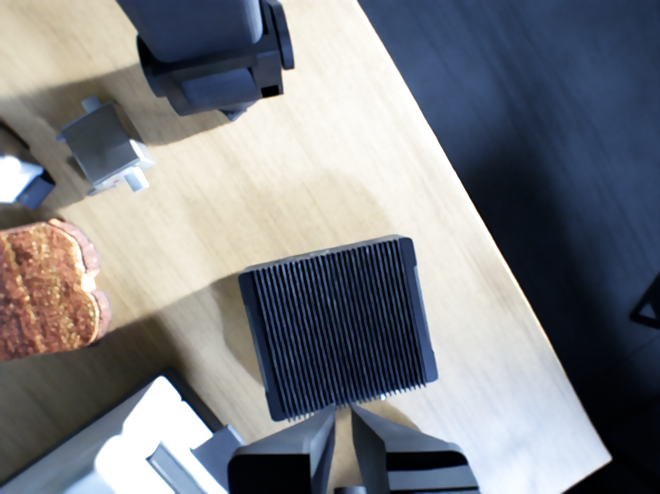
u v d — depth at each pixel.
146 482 0.219
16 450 0.328
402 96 0.335
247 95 0.215
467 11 1.222
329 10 0.320
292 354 0.310
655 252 1.393
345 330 0.306
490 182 1.290
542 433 0.386
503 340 0.370
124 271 0.323
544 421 0.385
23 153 0.285
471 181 1.282
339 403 0.312
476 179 1.283
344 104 0.330
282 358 0.310
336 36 0.323
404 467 0.131
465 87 1.247
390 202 0.343
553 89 1.282
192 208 0.324
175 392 0.306
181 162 0.320
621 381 1.434
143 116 0.312
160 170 0.318
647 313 1.416
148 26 0.146
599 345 1.405
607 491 1.271
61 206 0.312
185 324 0.334
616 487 1.269
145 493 0.214
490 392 0.374
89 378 0.329
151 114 0.313
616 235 1.366
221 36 0.165
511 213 1.310
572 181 1.324
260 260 0.335
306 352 0.304
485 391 0.373
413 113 0.337
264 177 0.328
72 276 0.307
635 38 1.296
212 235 0.329
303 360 0.305
